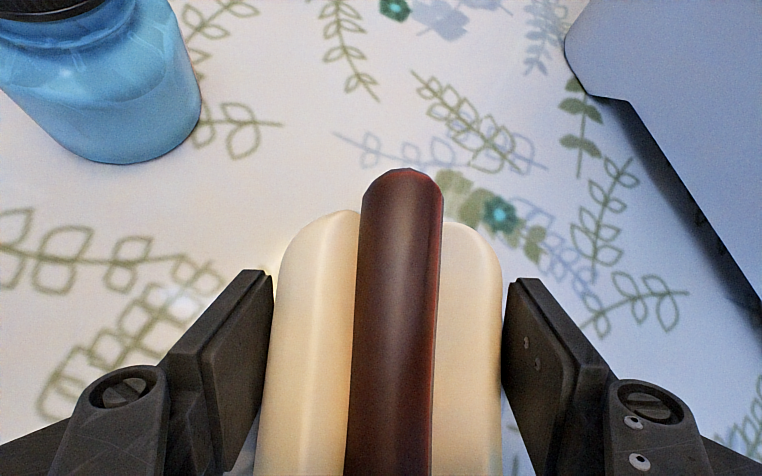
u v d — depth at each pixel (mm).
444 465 97
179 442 68
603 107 195
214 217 136
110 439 55
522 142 177
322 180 149
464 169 165
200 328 77
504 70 187
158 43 109
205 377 73
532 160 175
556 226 167
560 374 74
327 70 164
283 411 89
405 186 100
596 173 181
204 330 77
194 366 71
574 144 183
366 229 102
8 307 115
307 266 93
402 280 98
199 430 72
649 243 176
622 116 196
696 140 157
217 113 148
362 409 94
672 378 158
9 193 124
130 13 101
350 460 93
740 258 160
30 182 126
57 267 121
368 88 166
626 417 61
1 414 108
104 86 103
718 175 155
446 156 165
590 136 187
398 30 179
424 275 100
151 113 118
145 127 121
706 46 142
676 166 168
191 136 143
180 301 126
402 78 172
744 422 160
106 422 58
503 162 171
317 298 91
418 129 166
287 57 162
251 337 92
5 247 120
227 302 87
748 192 148
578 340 77
